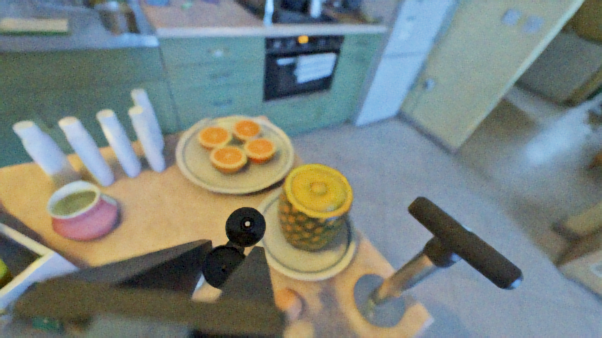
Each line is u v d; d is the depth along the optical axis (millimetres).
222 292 74
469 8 1867
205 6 1338
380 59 1889
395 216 1678
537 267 1578
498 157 2436
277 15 1434
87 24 1016
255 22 1289
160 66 1133
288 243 428
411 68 2168
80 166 476
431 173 2076
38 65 909
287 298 320
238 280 87
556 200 2107
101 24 1039
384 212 1686
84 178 459
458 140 2231
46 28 904
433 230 242
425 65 2150
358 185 1828
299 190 355
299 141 2079
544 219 1910
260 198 495
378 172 1969
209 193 482
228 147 524
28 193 420
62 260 312
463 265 1496
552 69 3749
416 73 2274
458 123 2186
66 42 892
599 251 1404
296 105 1797
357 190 1790
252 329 60
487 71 1892
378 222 1617
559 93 3763
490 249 219
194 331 60
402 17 1674
